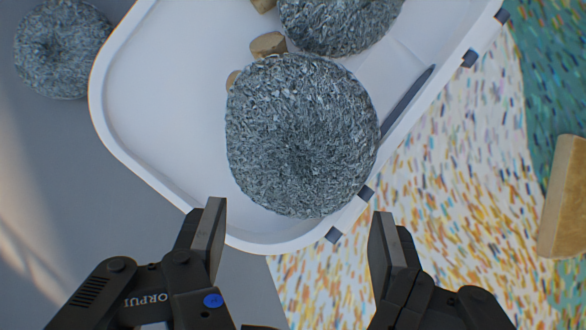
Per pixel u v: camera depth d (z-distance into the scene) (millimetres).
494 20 318
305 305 542
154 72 334
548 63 554
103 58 326
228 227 333
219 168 340
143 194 524
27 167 513
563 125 559
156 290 149
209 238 167
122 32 327
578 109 559
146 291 148
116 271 145
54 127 514
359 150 287
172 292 141
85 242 521
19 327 519
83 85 491
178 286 143
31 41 483
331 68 281
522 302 563
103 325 132
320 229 314
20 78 509
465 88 547
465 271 556
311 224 325
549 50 554
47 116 513
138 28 331
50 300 520
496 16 320
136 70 333
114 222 523
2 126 510
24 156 512
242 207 342
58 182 516
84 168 518
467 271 556
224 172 340
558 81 556
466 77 547
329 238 315
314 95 302
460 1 349
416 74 356
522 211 559
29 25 483
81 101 515
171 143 337
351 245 544
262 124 313
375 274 182
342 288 545
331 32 343
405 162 545
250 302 538
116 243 524
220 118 339
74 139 516
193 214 186
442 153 548
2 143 510
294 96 282
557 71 556
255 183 299
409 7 347
